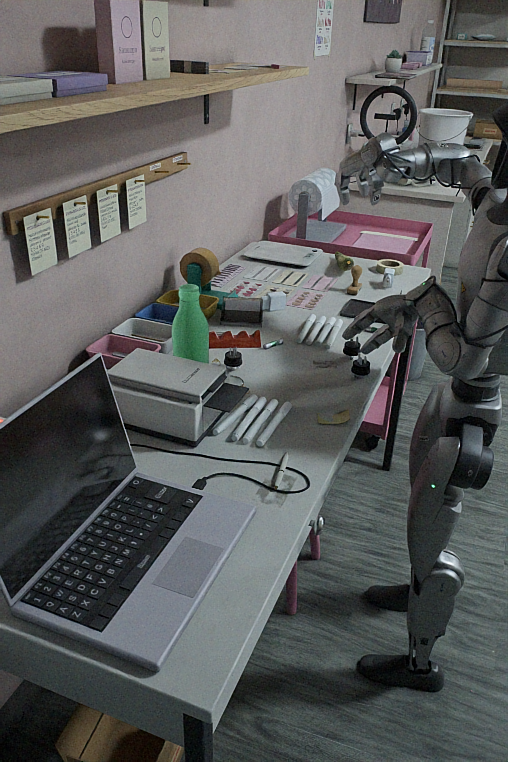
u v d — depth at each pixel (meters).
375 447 2.449
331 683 1.587
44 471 0.846
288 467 1.084
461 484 1.258
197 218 1.787
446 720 1.512
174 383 1.125
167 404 1.104
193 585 0.835
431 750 1.449
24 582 0.813
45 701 1.522
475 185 1.304
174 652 0.767
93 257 1.367
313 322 1.616
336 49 2.649
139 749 1.426
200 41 1.597
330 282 1.862
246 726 1.484
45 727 1.467
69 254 1.245
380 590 1.817
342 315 1.653
